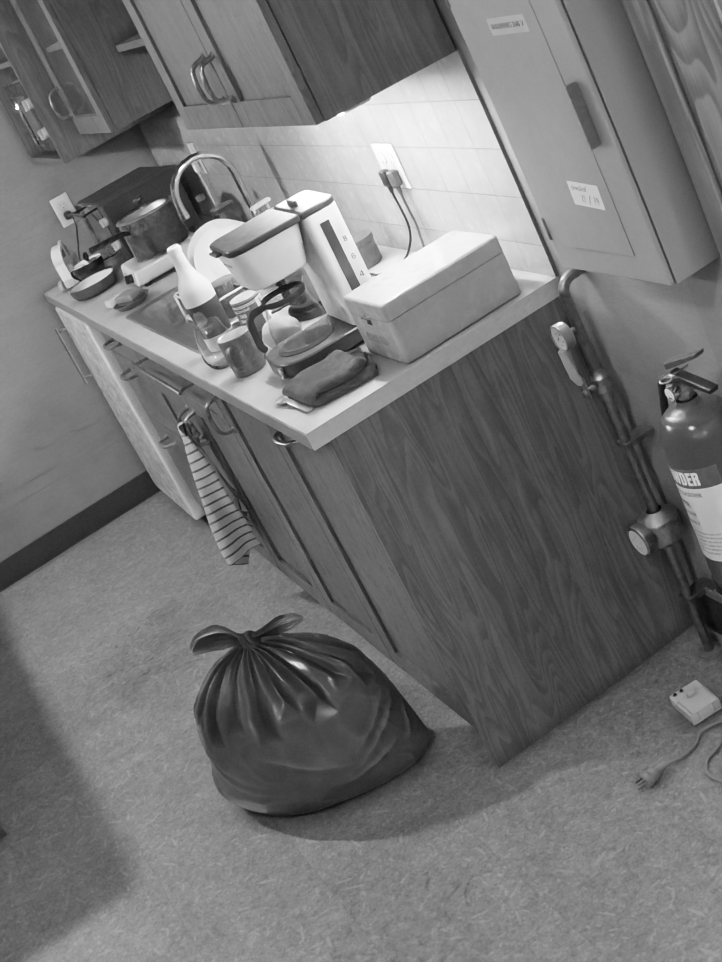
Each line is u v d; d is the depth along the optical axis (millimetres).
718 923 2325
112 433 5259
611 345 2753
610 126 2092
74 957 3034
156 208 4304
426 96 2818
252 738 2989
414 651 3106
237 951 2822
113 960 2967
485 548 2851
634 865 2546
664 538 2841
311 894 2887
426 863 2816
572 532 2930
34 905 3284
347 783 3039
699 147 2079
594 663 3030
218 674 3030
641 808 2675
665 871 2495
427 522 2782
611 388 2734
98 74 3924
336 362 2808
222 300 3493
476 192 2876
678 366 2559
